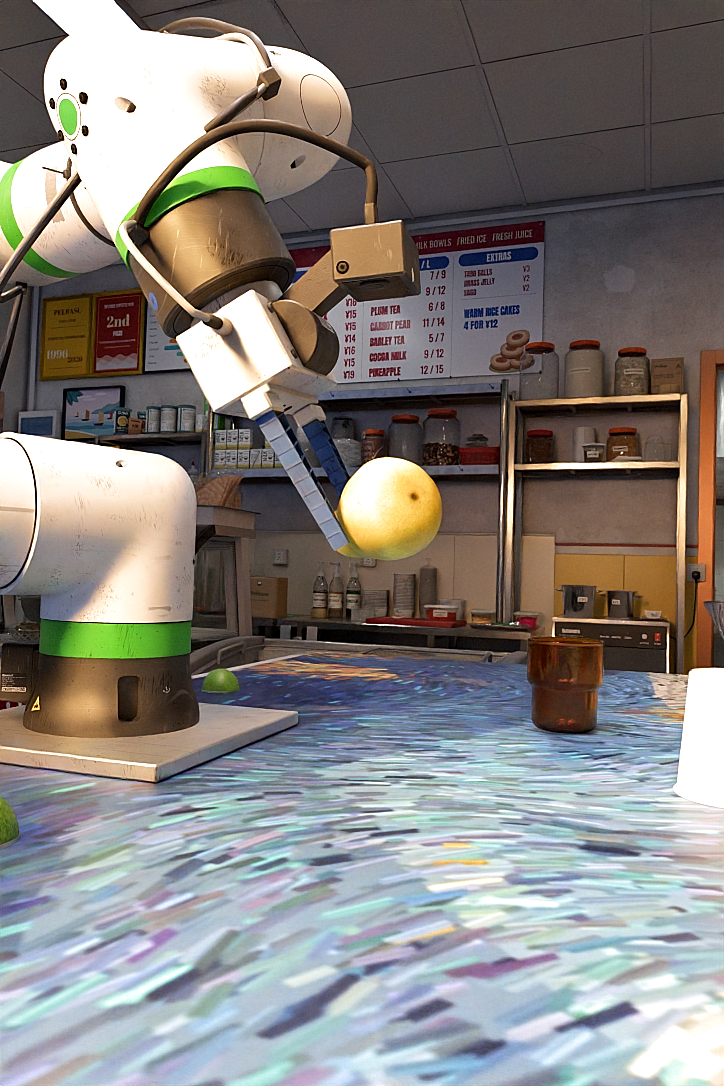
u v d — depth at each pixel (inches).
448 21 116.02
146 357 201.71
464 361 174.71
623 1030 11.21
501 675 51.88
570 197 168.15
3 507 24.38
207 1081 9.82
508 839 19.28
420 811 21.36
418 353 178.24
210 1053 10.39
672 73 126.29
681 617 146.57
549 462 161.63
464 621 161.10
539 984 12.42
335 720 34.23
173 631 28.69
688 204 161.31
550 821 20.82
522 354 161.43
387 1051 10.55
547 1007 11.76
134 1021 11.07
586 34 117.86
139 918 14.33
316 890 15.84
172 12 115.72
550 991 12.22
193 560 30.01
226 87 21.43
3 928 13.78
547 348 163.54
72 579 26.86
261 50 22.29
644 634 143.11
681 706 41.04
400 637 176.68
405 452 178.55
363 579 180.13
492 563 170.74
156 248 20.06
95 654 27.25
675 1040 11.01
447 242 177.20
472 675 51.42
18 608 209.80
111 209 20.48
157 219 19.96
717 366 159.74
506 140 147.13
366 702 39.29
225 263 19.78
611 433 158.38
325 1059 10.34
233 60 21.86
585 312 167.02
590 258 167.18
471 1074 10.12
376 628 157.01
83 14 114.95
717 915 15.21
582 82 129.25
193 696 29.82
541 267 170.12
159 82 19.96
